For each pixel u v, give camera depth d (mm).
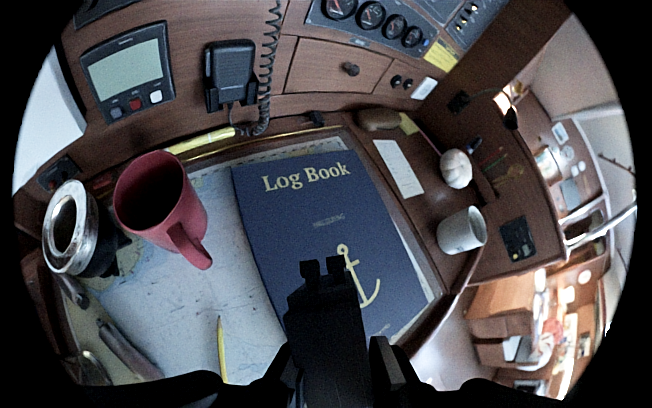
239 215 230
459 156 394
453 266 327
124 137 156
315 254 222
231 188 241
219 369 133
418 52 300
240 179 229
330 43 224
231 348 153
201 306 163
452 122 496
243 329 170
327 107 375
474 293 1402
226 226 217
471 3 158
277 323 187
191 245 123
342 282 76
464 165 399
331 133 361
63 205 55
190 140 230
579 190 813
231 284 189
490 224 476
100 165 146
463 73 389
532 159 296
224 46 136
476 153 462
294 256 212
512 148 350
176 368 110
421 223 342
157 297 143
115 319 97
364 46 251
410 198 360
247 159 270
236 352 152
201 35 125
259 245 203
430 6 179
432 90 495
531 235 339
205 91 166
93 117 93
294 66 240
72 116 50
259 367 152
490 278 492
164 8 67
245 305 184
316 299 59
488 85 341
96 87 67
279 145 303
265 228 214
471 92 398
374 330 199
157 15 69
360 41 238
